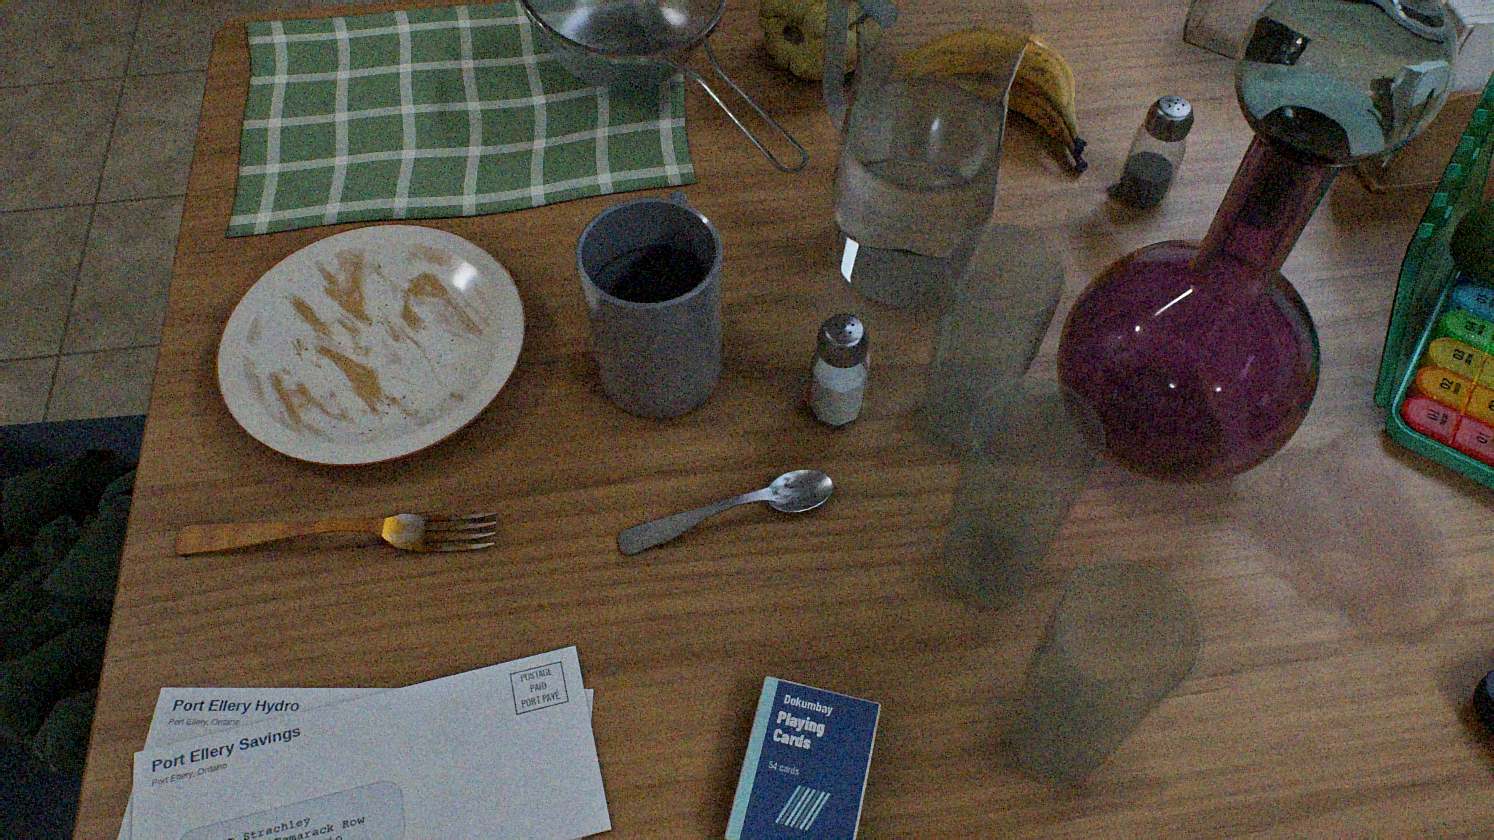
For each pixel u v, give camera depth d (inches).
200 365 30.49
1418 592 27.03
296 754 24.72
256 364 29.85
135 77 79.99
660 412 29.21
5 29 82.74
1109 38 37.96
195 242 32.87
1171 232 33.24
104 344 67.25
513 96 36.21
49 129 77.11
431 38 37.71
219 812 24.04
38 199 73.58
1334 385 30.29
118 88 79.36
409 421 29.03
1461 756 24.90
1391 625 26.57
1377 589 27.07
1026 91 34.95
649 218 27.90
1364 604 26.81
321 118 35.62
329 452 28.19
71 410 64.69
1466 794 24.46
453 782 24.40
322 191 33.90
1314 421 29.66
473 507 28.17
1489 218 29.57
